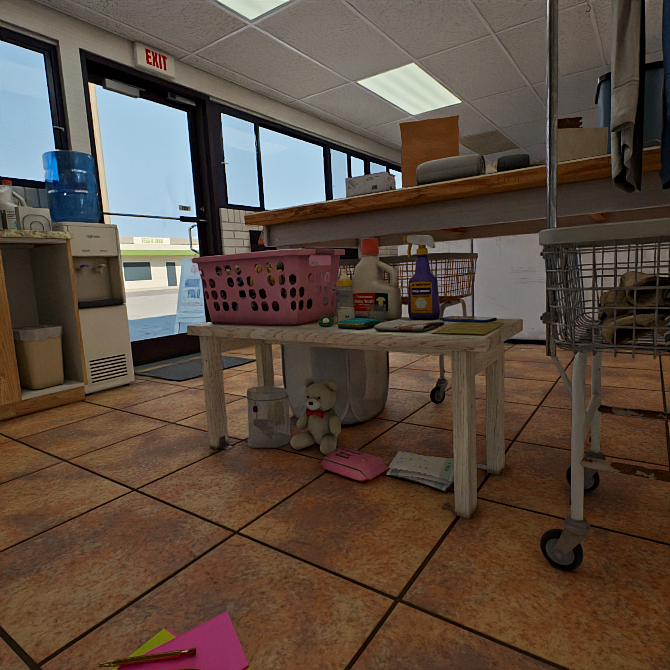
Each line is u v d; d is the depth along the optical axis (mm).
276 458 1535
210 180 3691
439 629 777
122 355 2686
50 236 2223
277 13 2836
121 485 1399
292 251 1344
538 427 1688
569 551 885
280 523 1134
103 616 850
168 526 1149
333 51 3360
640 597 825
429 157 1954
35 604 892
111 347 2630
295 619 817
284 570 954
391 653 734
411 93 4268
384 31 3122
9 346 2097
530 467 1366
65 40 2713
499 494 1217
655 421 1684
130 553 1043
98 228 2550
